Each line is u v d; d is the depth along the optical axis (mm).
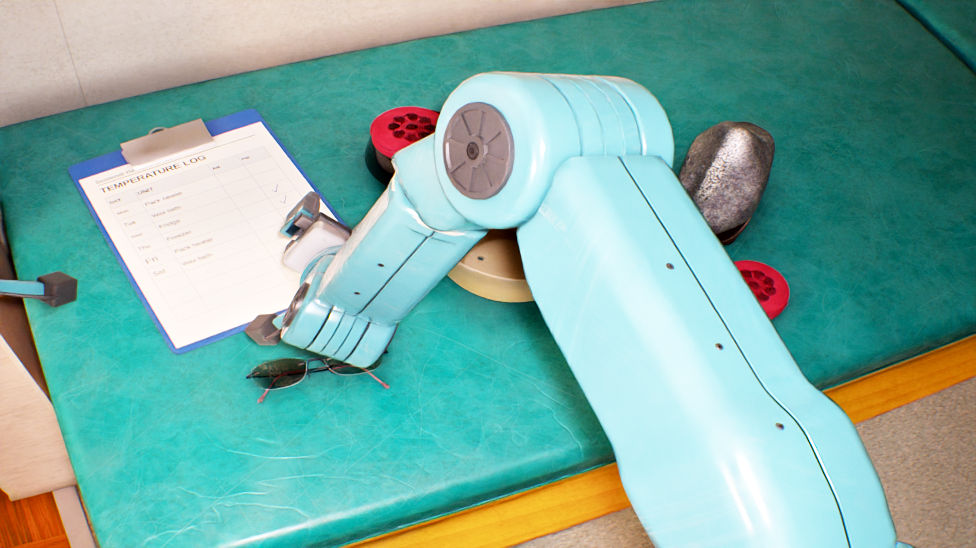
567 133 474
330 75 1226
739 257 1104
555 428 960
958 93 1324
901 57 1358
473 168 505
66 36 1098
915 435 1776
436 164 536
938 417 1804
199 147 1127
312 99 1197
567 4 1379
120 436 913
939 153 1241
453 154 519
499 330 1021
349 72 1231
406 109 1086
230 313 1000
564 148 473
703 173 1059
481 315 1030
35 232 1046
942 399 1829
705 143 1094
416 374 981
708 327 438
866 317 1071
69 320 984
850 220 1153
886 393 1533
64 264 1024
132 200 1076
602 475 1412
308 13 1218
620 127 493
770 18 1378
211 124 1156
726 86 1275
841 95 1289
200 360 970
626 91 509
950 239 1151
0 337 1112
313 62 1239
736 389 422
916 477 1722
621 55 1293
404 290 656
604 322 454
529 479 948
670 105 1242
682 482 416
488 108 487
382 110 1194
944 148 1249
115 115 1159
